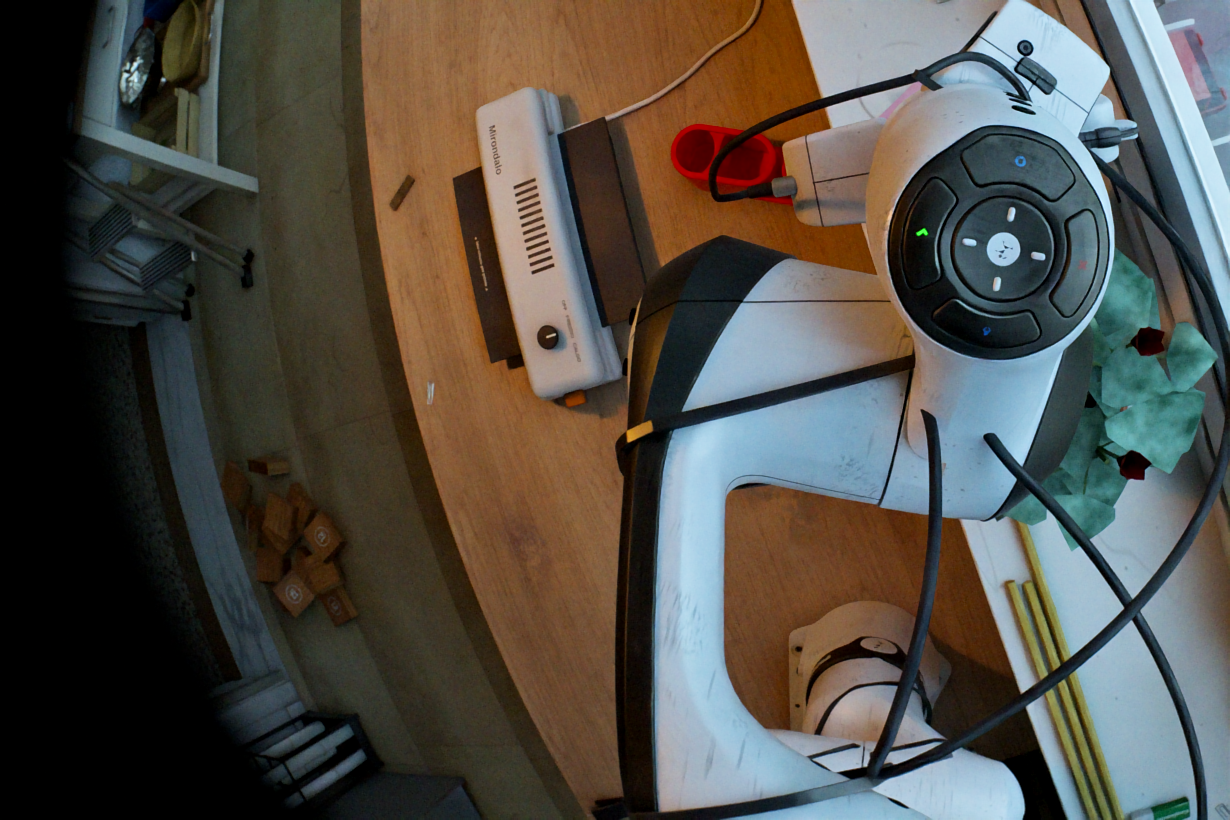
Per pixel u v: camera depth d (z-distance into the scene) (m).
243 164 1.616
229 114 1.636
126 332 1.522
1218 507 0.573
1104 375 0.440
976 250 0.240
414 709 1.422
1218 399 0.528
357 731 1.355
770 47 0.908
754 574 0.823
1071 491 0.461
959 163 0.241
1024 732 0.798
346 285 1.580
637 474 0.262
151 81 1.335
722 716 0.212
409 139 0.885
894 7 0.644
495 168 0.808
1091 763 0.549
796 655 0.801
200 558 1.432
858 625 0.766
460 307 0.856
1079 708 0.559
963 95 0.288
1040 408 0.293
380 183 0.876
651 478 0.261
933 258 0.239
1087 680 0.568
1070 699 0.559
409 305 0.854
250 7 1.686
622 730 0.206
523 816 1.388
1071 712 0.556
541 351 0.782
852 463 0.290
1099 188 0.249
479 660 1.461
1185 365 0.449
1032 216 0.240
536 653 0.796
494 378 0.846
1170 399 0.425
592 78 0.899
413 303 0.855
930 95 0.349
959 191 0.239
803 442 0.287
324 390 1.540
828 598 0.821
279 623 1.427
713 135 0.825
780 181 0.445
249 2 1.689
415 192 0.875
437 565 1.491
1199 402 0.418
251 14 1.683
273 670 1.397
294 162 1.621
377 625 1.454
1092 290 0.245
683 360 0.280
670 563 0.243
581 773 0.770
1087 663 0.571
